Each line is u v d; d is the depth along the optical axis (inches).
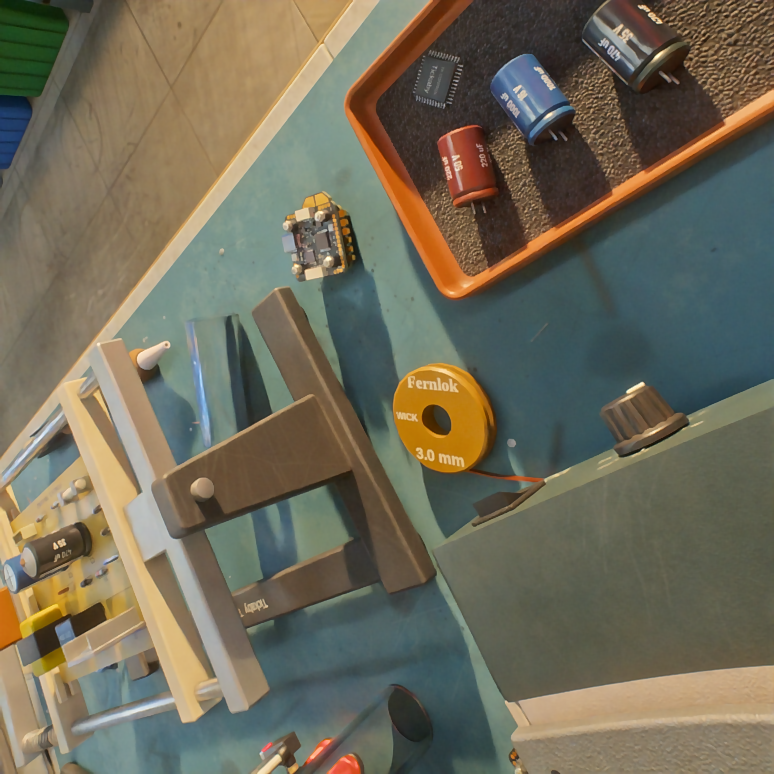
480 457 10.15
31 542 11.63
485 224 9.64
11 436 102.99
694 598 6.57
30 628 12.85
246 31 55.40
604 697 7.33
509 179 9.30
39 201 84.82
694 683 6.69
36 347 92.40
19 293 93.30
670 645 6.77
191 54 60.69
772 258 7.61
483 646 8.32
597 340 9.00
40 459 22.00
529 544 7.75
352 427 11.63
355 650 13.18
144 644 11.34
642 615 6.92
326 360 12.08
